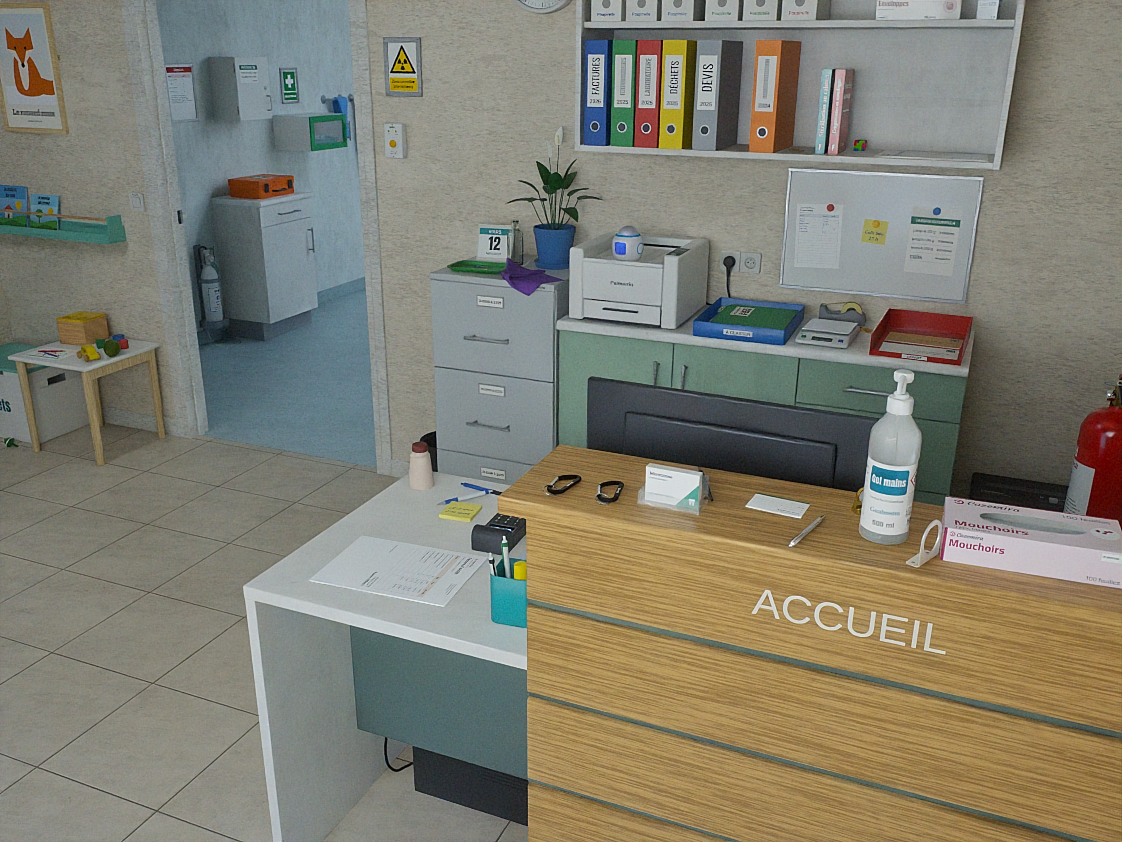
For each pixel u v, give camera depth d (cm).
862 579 136.8
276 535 382.4
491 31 356.2
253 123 645.0
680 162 344.6
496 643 179.1
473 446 361.0
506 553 187.3
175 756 262.1
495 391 349.6
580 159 358.3
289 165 683.5
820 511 152.2
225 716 278.0
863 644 147.9
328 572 202.8
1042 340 317.3
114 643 311.9
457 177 379.7
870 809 156.3
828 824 160.2
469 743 228.4
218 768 257.8
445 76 368.6
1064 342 315.0
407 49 370.4
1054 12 288.4
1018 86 297.8
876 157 291.6
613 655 166.3
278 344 632.7
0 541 376.1
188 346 466.1
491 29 356.0
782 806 162.6
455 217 385.4
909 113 310.0
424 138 379.9
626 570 160.0
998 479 329.3
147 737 269.3
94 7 420.9
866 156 294.3
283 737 213.8
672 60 304.0
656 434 180.5
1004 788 146.3
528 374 342.6
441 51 366.1
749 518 149.7
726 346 311.8
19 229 465.5
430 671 226.1
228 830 237.3
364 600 192.9
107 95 433.0
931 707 146.8
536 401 344.7
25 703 282.9
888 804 154.8
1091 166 296.9
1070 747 140.4
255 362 595.6
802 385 308.3
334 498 414.6
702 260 338.6
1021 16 265.4
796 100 320.7
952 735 146.9
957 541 136.0
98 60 428.9
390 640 227.9
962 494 342.6
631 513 151.0
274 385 554.7
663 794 171.4
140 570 355.9
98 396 487.3
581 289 328.4
